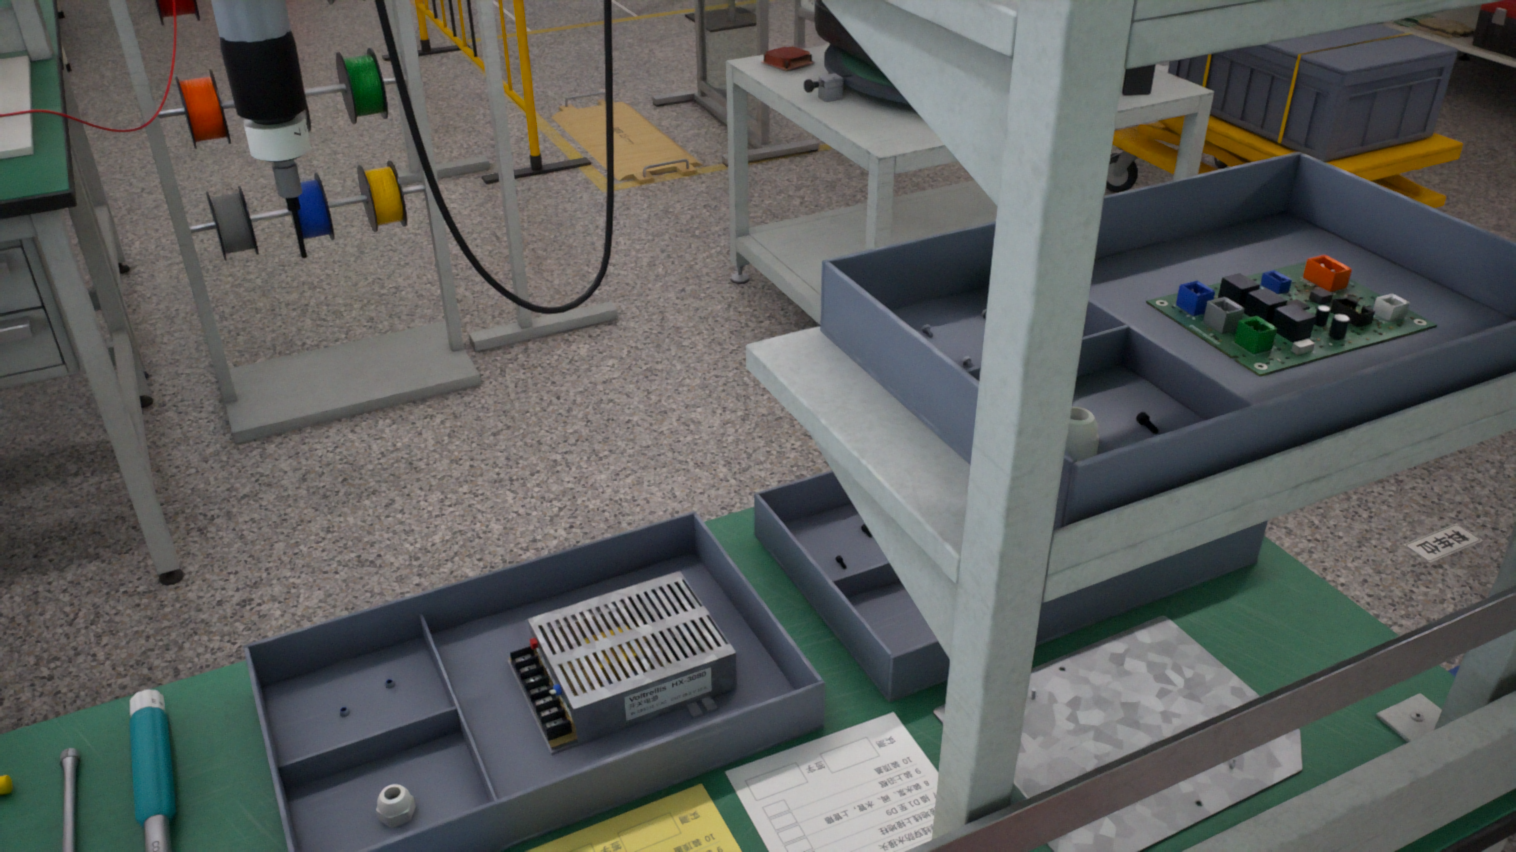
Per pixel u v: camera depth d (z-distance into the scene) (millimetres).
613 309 3246
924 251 803
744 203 3308
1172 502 615
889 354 726
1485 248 804
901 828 919
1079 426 663
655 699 996
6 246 1998
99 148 4327
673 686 998
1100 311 763
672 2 5851
